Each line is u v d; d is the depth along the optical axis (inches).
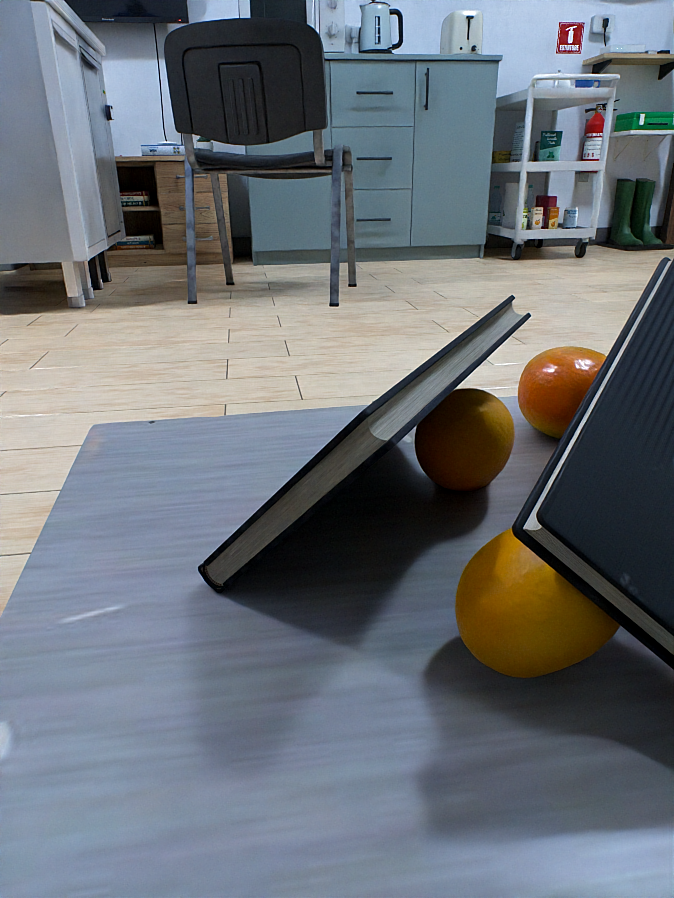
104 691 10.72
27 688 10.79
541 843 8.42
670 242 146.15
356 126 116.72
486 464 14.73
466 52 117.52
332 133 116.61
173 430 19.87
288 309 83.30
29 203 77.12
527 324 73.07
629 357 10.68
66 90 76.30
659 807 8.85
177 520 15.35
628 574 8.74
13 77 71.98
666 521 9.41
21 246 78.80
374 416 9.74
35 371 58.00
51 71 72.34
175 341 67.88
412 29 128.00
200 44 72.25
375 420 9.77
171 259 126.07
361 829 8.60
